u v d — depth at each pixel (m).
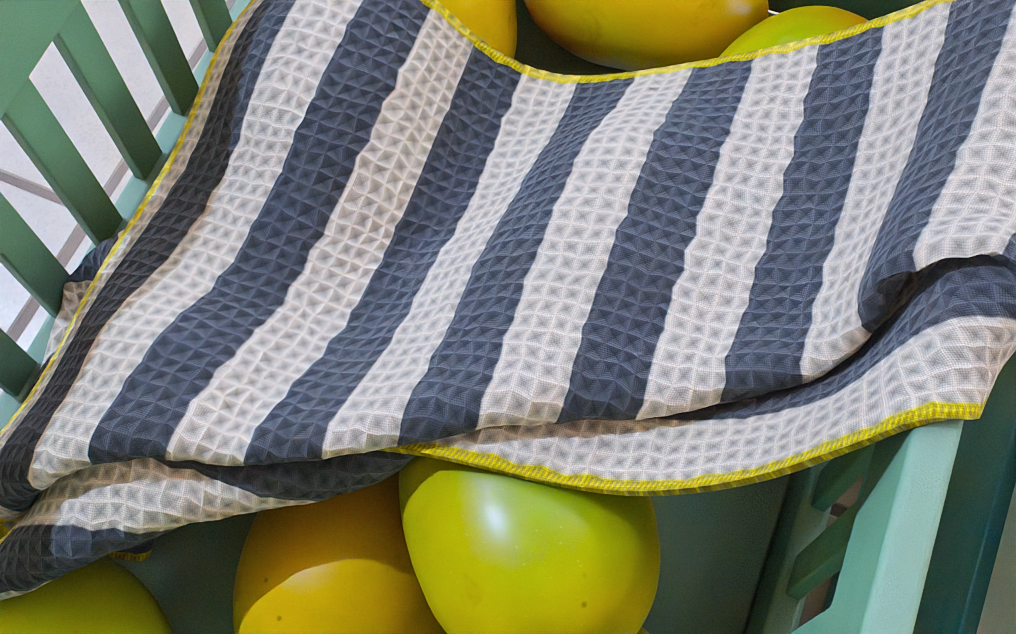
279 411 0.367
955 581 0.409
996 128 0.322
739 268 0.368
